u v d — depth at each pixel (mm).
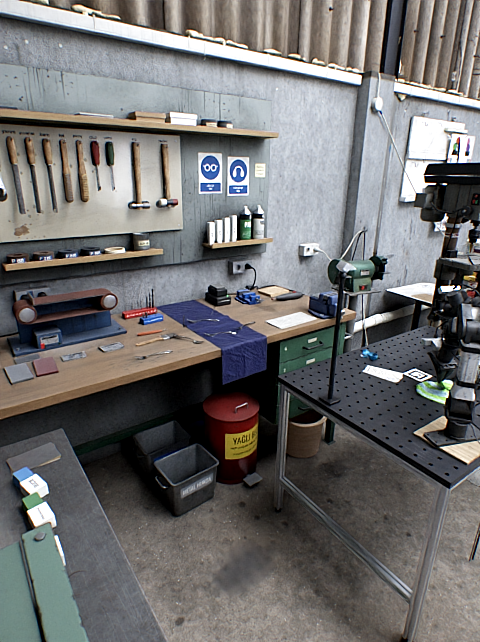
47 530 509
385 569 1510
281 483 1949
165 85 1996
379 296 3572
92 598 759
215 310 2231
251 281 2674
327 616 1557
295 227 2763
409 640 1447
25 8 1571
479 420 1487
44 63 1688
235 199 2377
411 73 3106
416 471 1292
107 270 2056
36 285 1916
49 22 1628
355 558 1793
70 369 1566
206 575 1709
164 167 2028
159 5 1946
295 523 1968
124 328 1980
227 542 1862
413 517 2011
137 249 2039
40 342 1702
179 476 2163
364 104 2712
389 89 2767
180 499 1955
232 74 2182
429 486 2213
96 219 1937
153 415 2526
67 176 1795
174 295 2366
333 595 1634
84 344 1792
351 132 2811
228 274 2549
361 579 1700
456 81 3391
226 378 1824
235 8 2125
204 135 2150
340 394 1649
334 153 2775
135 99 1900
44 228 1818
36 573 454
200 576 1704
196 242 2308
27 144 1667
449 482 1186
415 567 1755
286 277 2849
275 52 2296
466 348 1268
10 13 1549
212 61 2098
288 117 2472
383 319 3379
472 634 1502
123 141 1907
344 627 1520
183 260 2293
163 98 1973
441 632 1507
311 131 2605
